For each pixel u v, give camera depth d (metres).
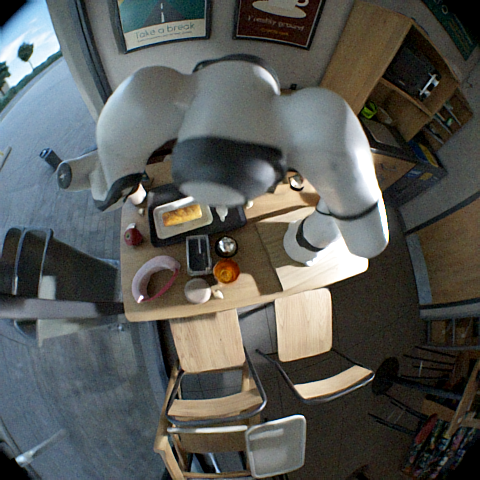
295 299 0.894
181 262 0.623
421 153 0.828
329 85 0.727
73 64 0.339
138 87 0.115
